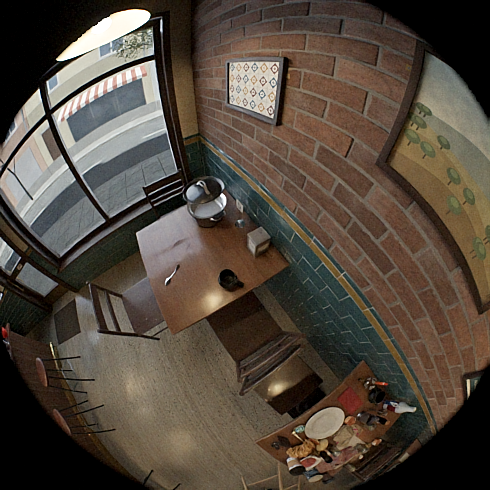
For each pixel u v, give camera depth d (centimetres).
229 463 56.6
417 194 24.2
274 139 60.5
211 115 91.1
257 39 29.2
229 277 95.9
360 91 23.0
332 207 54.3
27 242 53.4
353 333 72.0
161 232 110.9
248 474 44.5
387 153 26.6
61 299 129.4
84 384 75.8
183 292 90.2
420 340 32.5
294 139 52.3
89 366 94.6
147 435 63.7
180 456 53.9
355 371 65.7
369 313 56.7
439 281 24.8
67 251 111.0
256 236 94.8
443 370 17.6
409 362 37.6
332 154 43.1
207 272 97.5
